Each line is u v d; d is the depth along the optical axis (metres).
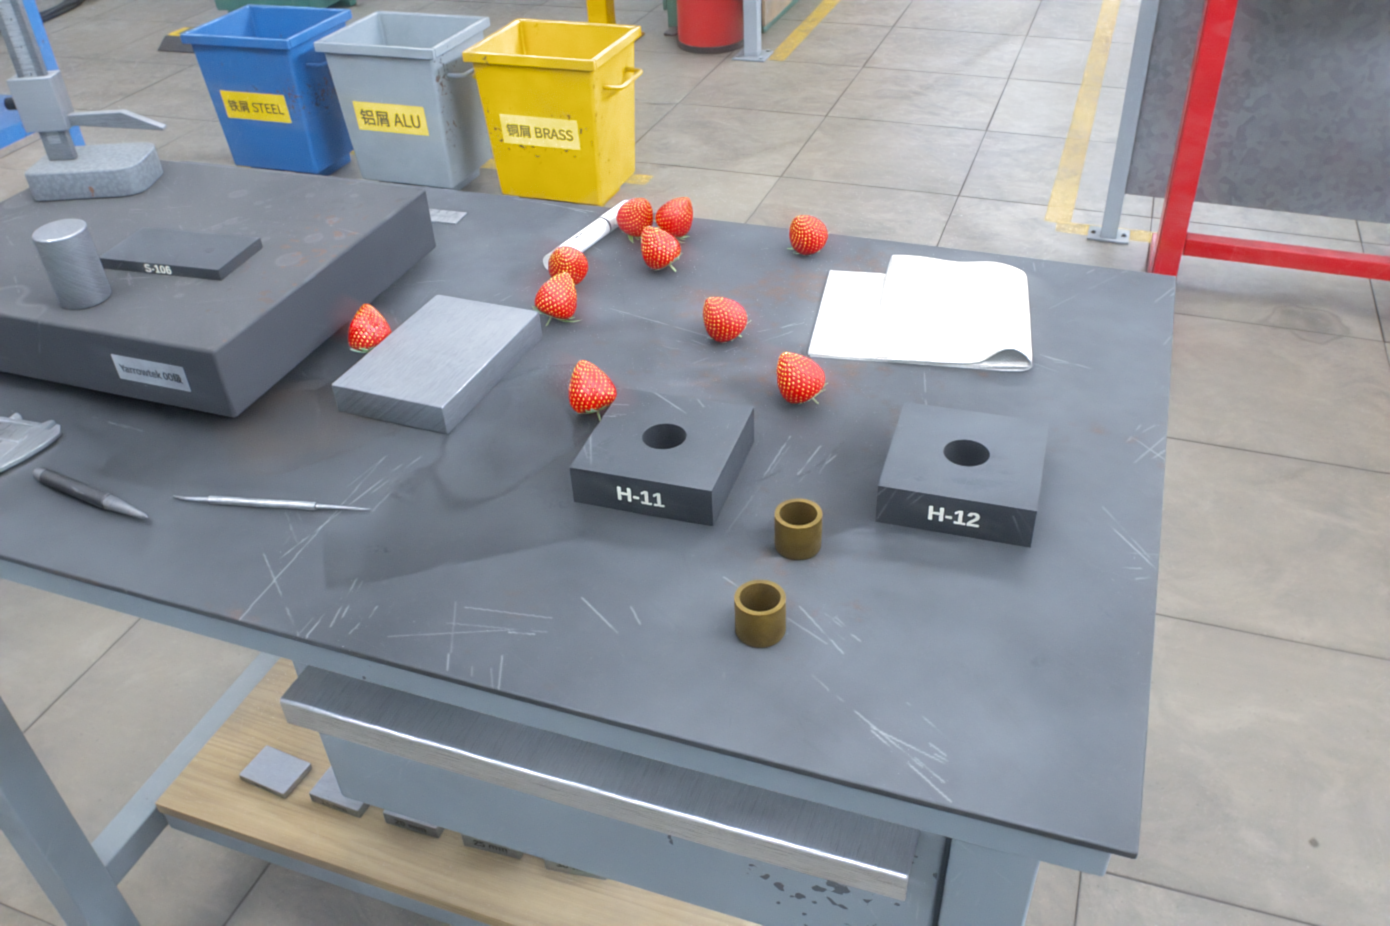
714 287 1.019
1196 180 2.336
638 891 1.224
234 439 0.858
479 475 0.809
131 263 0.927
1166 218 2.404
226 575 0.734
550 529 0.758
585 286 1.030
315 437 0.855
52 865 1.208
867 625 0.676
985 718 0.616
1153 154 2.677
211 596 0.718
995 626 0.671
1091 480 0.777
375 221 0.990
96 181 1.050
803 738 0.610
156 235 0.964
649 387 0.892
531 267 1.065
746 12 3.983
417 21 3.129
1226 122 2.579
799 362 0.842
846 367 0.904
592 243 1.088
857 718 0.620
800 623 0.679
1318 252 2.395
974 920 0.688
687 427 0.794
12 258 0.965
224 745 1.406
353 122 3.081
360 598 0.712
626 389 0.836
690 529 0.753
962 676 0.641
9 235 1.004
